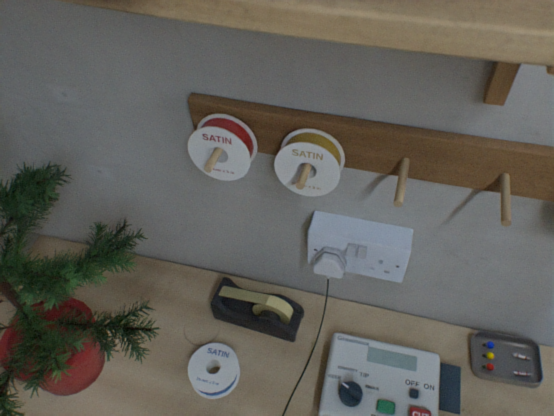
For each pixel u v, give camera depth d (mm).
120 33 613
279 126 633
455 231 728
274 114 621
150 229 935
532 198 621
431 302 883
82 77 684
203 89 644
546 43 265
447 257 777
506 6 274
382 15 275
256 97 632
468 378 849
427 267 809
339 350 832
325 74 581
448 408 797
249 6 289
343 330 903
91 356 806
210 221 866
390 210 728
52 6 610
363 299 933
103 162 815
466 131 592
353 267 788
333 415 773
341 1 283
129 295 955
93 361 820
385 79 566
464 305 864
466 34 271
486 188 626
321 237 749
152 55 625
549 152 570
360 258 765
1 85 738
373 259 758
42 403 842
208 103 635
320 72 580
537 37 264
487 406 822
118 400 840
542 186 603
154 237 954
